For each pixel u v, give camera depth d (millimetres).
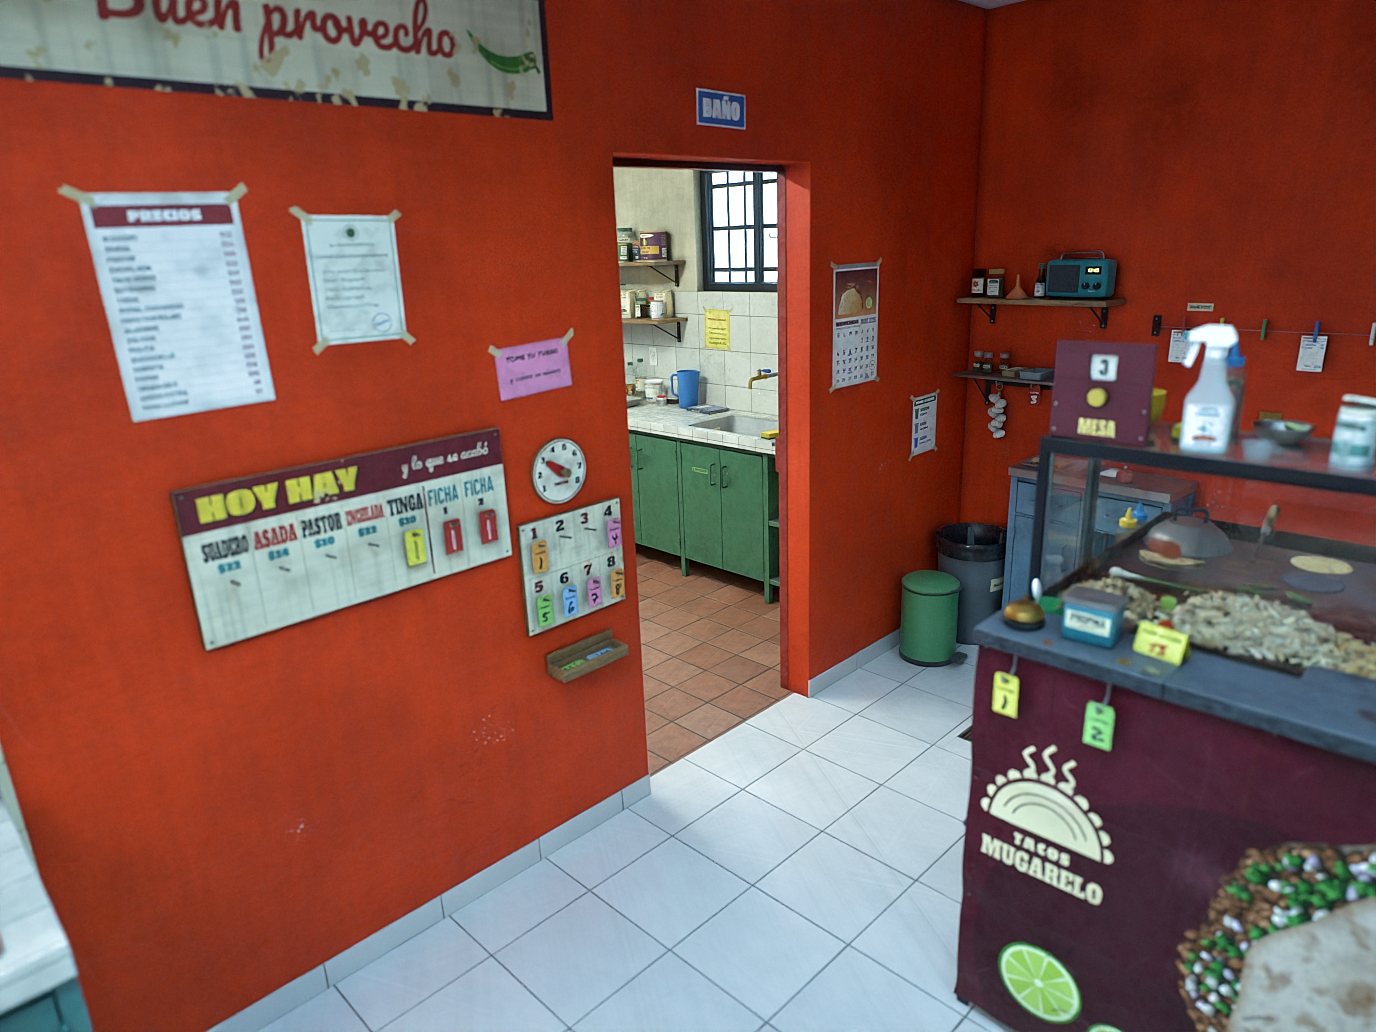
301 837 2200
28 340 1635
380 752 2314
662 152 2613
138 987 1988
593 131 2428
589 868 2742
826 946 2405
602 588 2740
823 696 3711
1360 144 2885
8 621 1692
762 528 4573
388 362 2134
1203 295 3329
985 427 4142
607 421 2653
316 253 1968
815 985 2280
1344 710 1521
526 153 2295
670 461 4951
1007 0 3572
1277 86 3017
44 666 1747
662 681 3897
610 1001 2257
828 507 3548
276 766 2121
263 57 1823
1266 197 3111
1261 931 1636
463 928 2523
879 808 2973
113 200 1687
